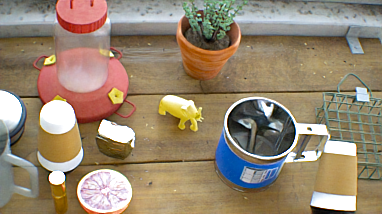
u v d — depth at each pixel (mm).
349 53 1028
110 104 860
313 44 1028
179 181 823
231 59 977
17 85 885
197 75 924
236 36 891
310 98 949
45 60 894
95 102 850
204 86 934
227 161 793
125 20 959
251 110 828
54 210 768
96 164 824
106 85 866
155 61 952
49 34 957
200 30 913
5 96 820
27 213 759
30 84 890
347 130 919
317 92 960
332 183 769
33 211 762
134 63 944
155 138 861
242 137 883
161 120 882
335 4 1060
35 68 910
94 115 848
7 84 884
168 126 877
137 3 987
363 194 849
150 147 851
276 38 1023
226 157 791
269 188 835
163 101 866
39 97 881
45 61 891
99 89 860
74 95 847
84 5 759
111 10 969
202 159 851
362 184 860
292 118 793
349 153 776
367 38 1060
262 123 850
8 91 833
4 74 895
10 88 880
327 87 970
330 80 980
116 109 871
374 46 1050
